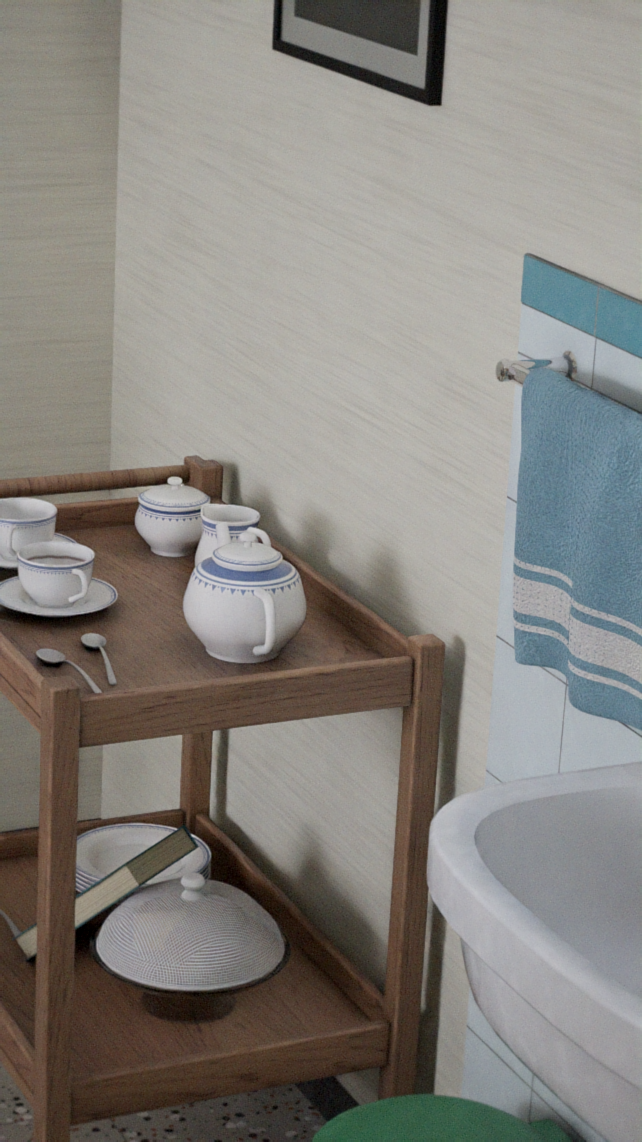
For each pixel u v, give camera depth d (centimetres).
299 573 307.1
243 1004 302.6
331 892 318.9
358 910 312.4
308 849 323.9
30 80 351.5
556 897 217.5
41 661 282.3
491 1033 282.9
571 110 251.5
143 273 355.7
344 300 300.3
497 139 264.9
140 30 348.4
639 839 219.5
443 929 292.5
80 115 356.0
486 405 272.2
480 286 271.0
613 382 247.9
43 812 267.2
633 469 231.2
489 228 268.1
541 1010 189.1
